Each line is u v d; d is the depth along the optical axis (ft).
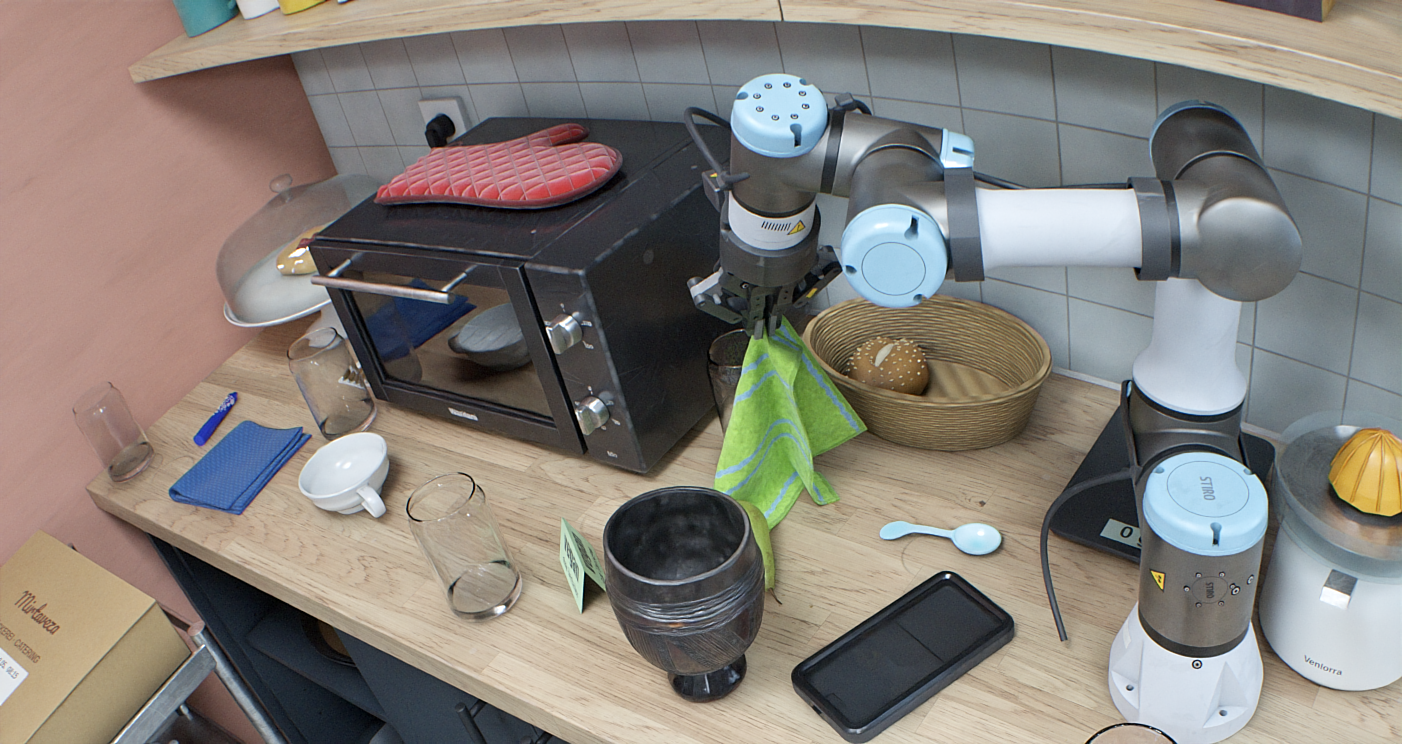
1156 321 2.542
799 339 3.376
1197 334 2.455
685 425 3.912
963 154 2.317
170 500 4.567
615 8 2.658
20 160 3.904
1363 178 2.604
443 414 4.290
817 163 2.325
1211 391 2.560
